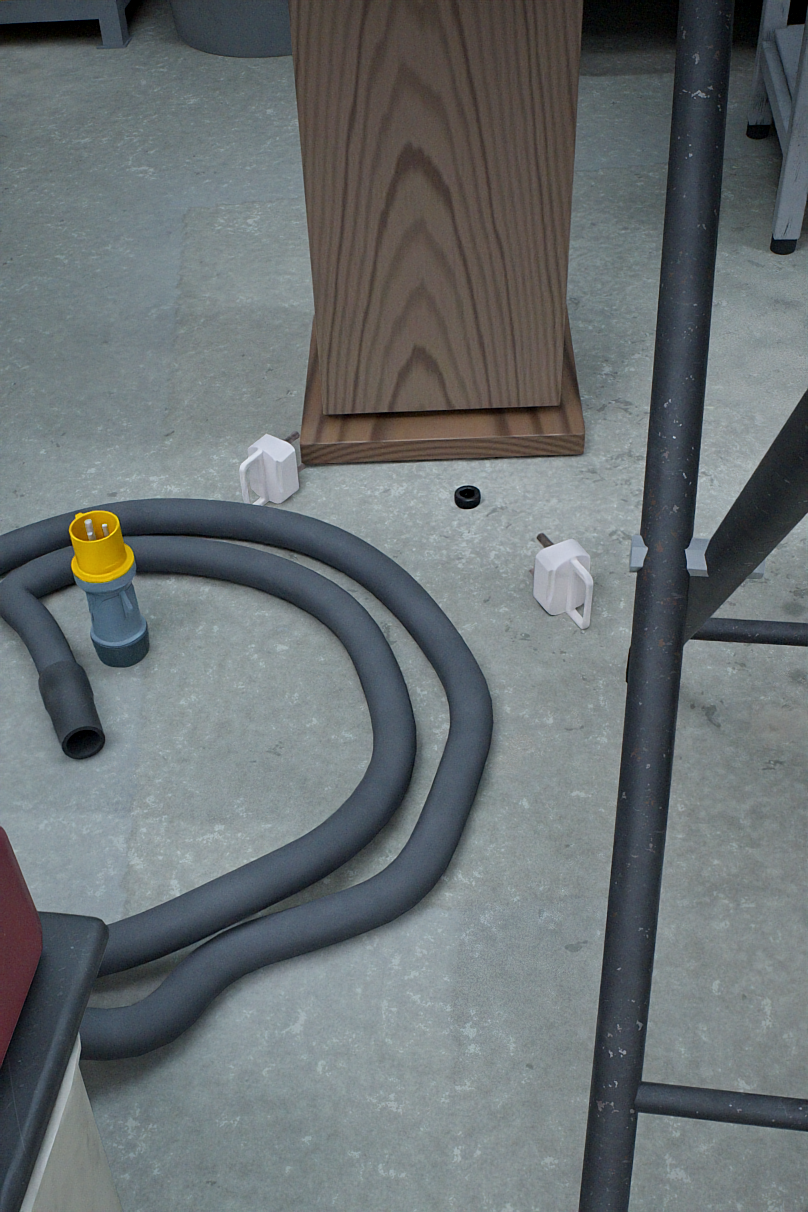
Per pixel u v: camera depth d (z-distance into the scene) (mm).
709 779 1087
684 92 600
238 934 987
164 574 1334
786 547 1267
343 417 1433
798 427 391
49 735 1199
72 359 1630
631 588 1250
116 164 2000
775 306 1553
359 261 1286
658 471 622
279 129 2025
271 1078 946
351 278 1300
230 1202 887
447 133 1187
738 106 1928
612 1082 660
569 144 1185
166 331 1651
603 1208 669
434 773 1122
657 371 621
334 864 1019
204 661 1243
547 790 1097
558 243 1256
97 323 1682
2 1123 505
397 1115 917
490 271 1283
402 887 1005
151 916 972
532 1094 917
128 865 1089
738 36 2105
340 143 1202
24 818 1135
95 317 1693
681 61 600
